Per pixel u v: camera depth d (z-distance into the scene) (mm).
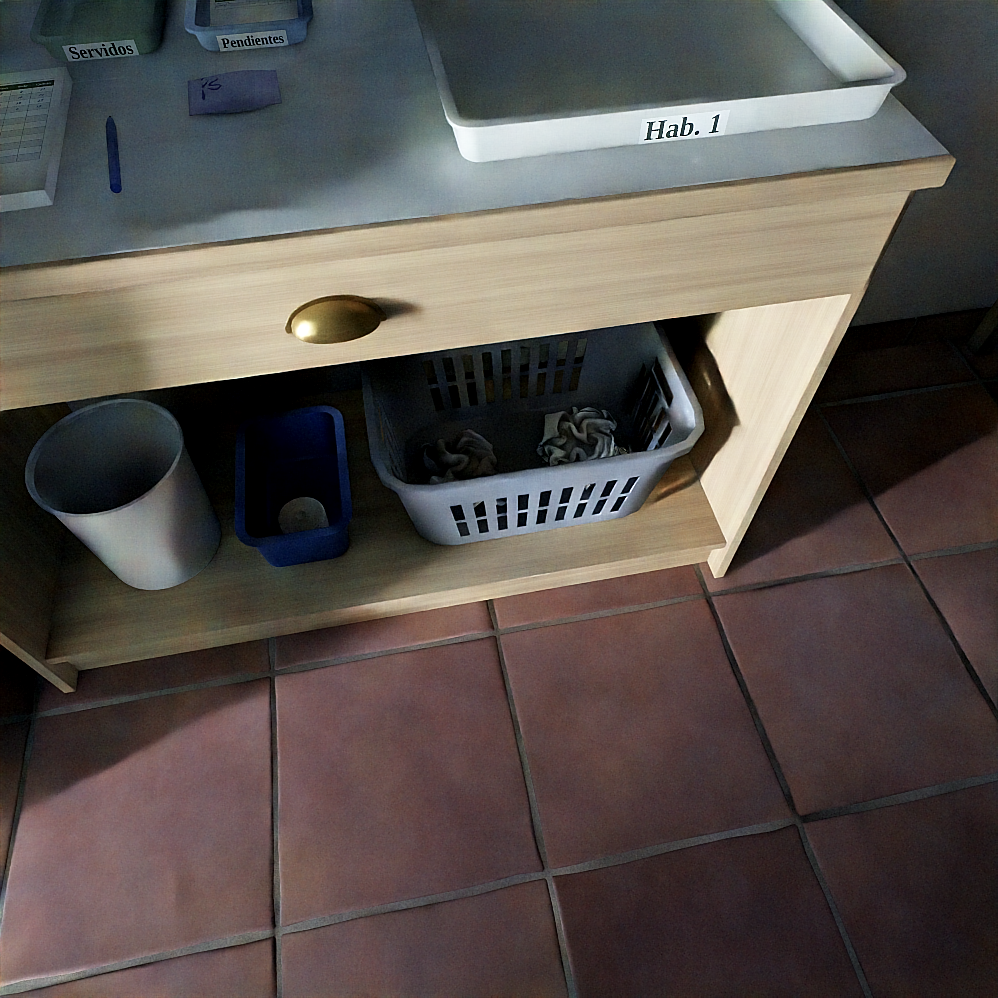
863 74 793
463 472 1482
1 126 751
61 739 1310
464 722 1324
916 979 1100
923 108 1339
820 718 1325
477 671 1378
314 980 1103
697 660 1388
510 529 1372
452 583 1349
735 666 1384
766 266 821
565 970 1111
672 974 1105
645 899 1162
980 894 1164
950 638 1414
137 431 1303
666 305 840
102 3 942
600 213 708
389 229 679
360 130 774
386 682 1367
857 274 857
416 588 1343
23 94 787
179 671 1381
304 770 1277
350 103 805
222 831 1222
